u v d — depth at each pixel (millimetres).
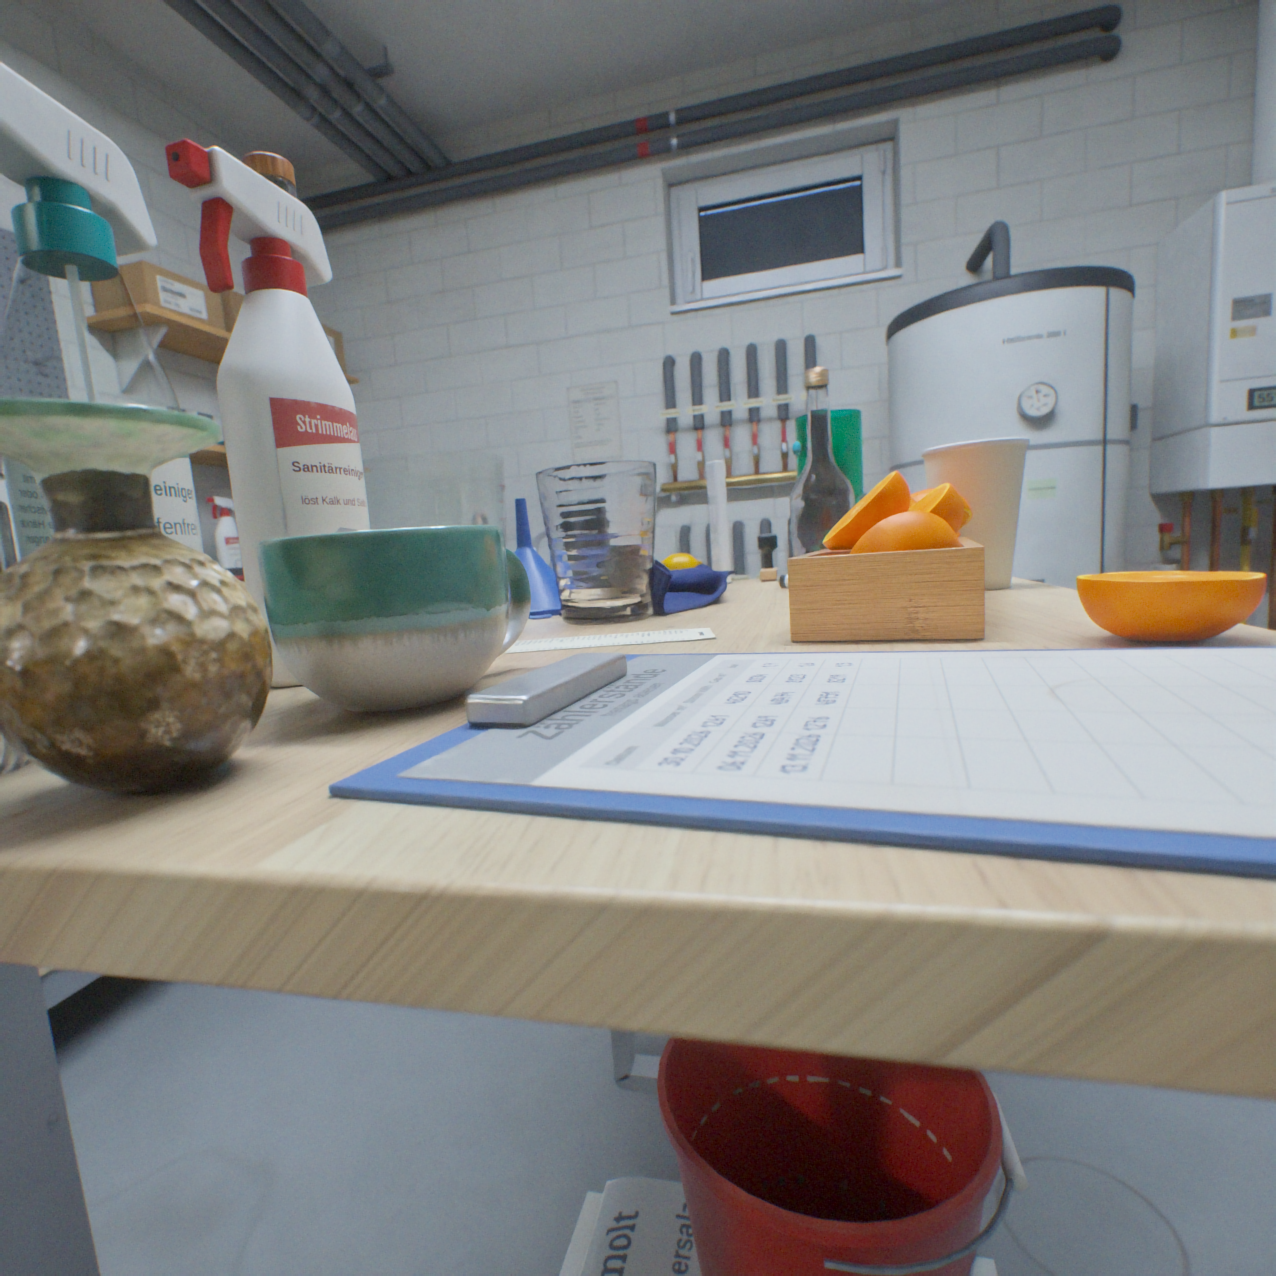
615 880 142
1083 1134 1056
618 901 137
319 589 288
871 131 2423
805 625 427
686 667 352
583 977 140
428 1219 1000
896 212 2482
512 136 2679
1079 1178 987
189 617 209
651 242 2609
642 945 136
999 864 137
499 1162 1084
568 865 151
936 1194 680
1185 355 2082
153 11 2043
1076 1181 983
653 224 2598
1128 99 2190
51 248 283
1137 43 2163
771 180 2567
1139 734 195
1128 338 1863
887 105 2354
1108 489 1864
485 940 145
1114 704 226
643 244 2617
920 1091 701
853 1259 509
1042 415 1788
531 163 2675
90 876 171
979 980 121
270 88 2175
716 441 2659
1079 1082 1153
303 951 158
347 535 284
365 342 2957
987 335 1836
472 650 316
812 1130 773
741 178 2611
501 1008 147
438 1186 1051
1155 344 2250
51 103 281
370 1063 1322
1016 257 2327
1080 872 131
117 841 185
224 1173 1103
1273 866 123
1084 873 131
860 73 2299
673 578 806
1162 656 292
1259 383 1926
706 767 195
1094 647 344
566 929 140
